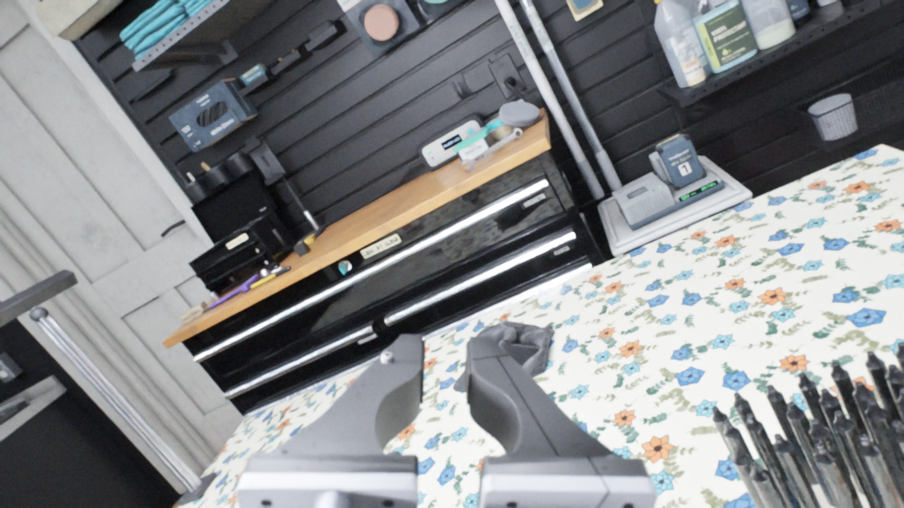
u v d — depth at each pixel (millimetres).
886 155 835
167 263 2167
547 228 1231
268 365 1507
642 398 648
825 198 819
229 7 1386
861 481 393
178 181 1794
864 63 1407
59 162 2057
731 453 449
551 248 1214
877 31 1388
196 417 2477
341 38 1570
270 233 1624
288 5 1556
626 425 624
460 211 1245
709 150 1544
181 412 2478
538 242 1251
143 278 2213
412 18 1447
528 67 1455
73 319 2268
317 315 1417
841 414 376
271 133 1716
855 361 538
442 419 843
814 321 612
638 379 682
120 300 2275
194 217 1875
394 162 1694
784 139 1504
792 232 786
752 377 588
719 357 641
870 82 1422
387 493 126
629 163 1590
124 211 2117
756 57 1212
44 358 2268
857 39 1389
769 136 1507
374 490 126
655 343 727
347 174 1732
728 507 475
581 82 1522
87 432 2326
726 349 646
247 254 1596
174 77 1690
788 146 1510
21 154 2083
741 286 738
